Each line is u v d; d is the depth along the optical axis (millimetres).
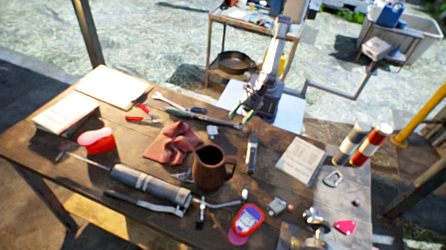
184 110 1244
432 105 2159
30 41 3116
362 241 909
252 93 1046
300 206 980
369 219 972
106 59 3016
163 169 1032
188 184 994
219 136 1174
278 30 1007
